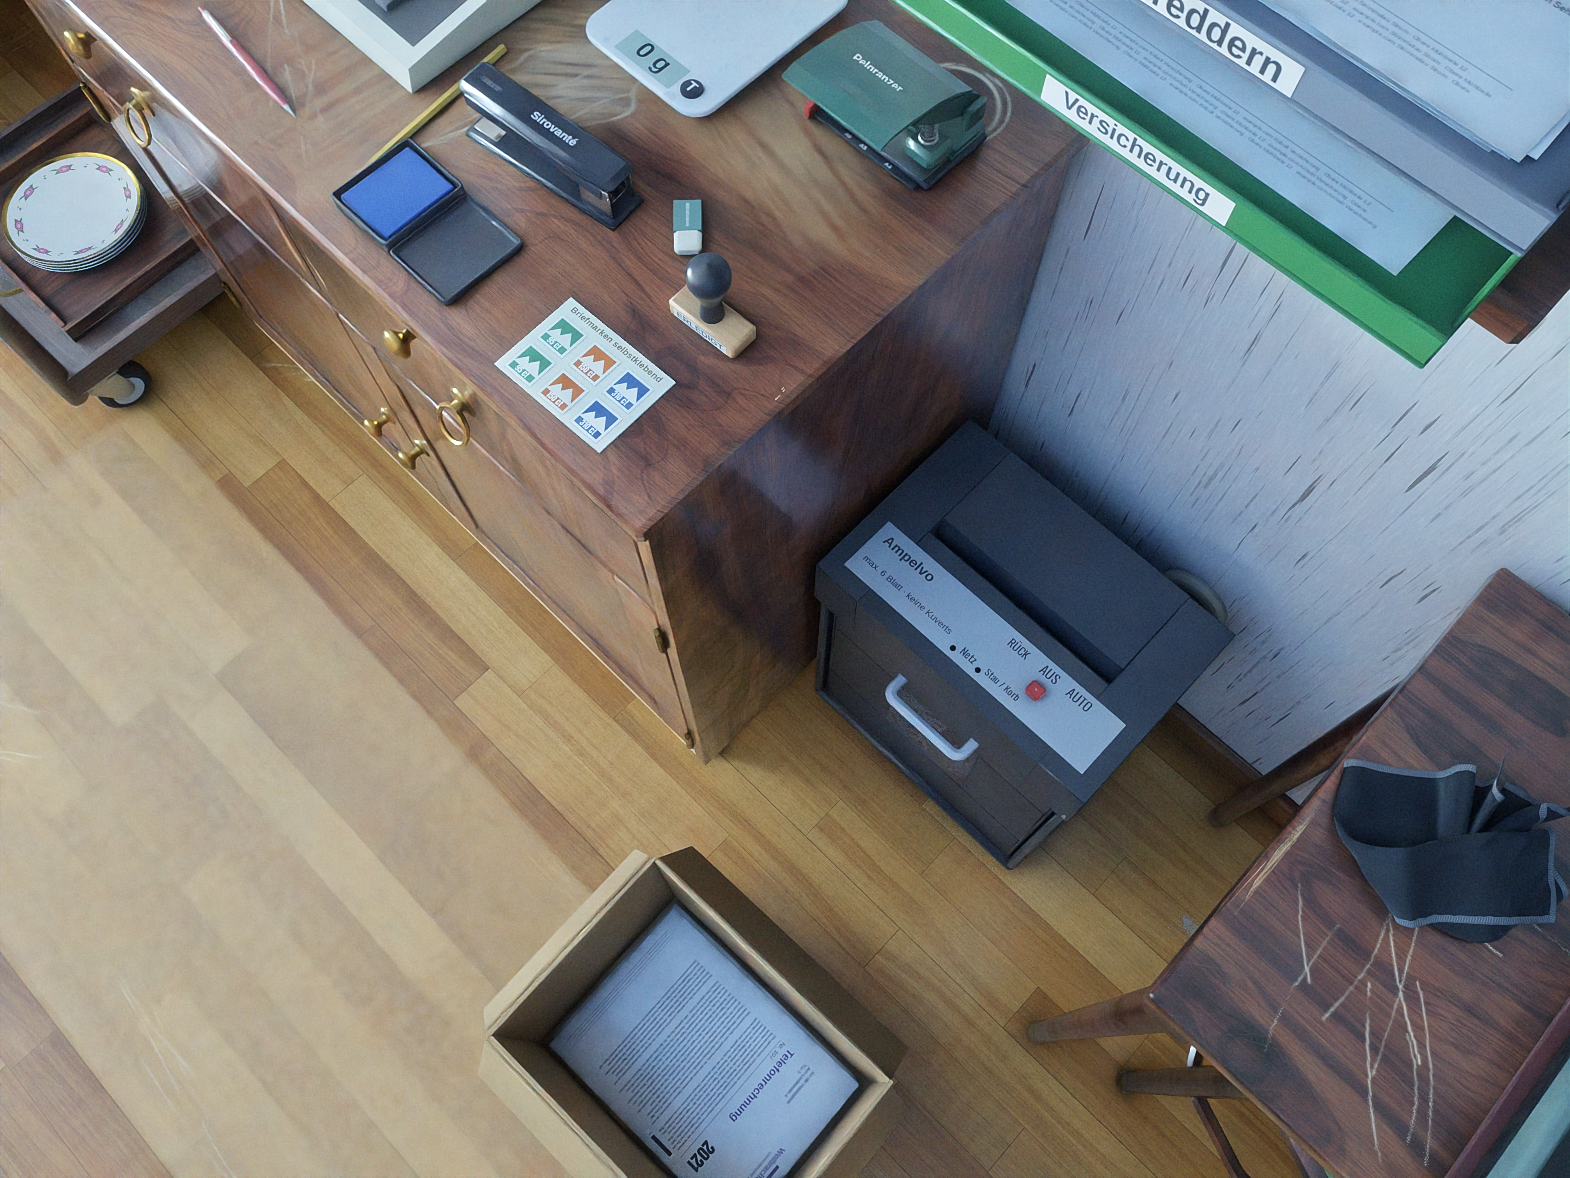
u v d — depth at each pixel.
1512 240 0.364
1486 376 0.862
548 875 1.545
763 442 0.909
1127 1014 1.013
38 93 2.003
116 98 1.226
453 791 1.584
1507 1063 0.811
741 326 0.857
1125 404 1.201
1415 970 0.832
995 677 1.164
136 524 1.721
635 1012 1.448
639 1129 1.402
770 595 1.199
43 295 1.701
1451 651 0.915
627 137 0.939
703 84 0.935
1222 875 1.546
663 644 1.103
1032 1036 1.439
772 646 1.341
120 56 0.974
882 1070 1.212
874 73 0.864
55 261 1.681
